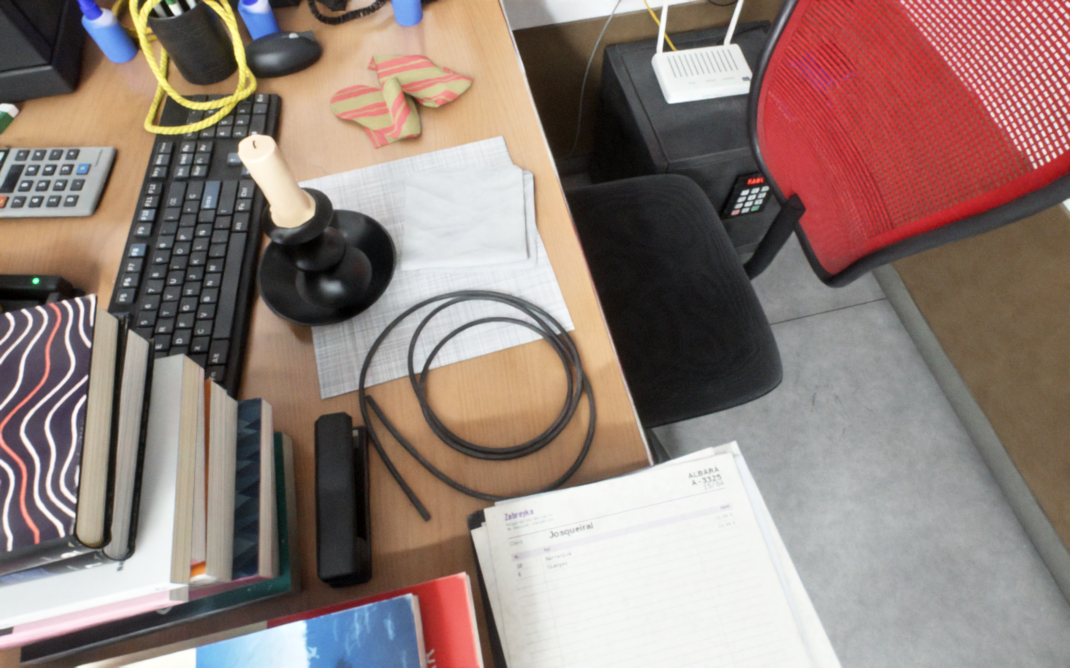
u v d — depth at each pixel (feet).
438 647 1.187
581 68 4.463
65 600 1.027
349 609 1.155
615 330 3.055
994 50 1.987
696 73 3.940
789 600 1.436
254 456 1.515
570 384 1.900
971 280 4.035
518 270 2.117
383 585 1.646
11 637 1.069
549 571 1.462
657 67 4.002
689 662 1.370
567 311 2.038
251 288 2.063
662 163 3.732
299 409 1.887
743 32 4.297
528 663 1.371
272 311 1.953
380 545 1.695
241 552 1.407
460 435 1.844
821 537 4.007
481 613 1.612
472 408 1.885
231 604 1.556
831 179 2.567
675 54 4.029
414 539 1.702
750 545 1.488
